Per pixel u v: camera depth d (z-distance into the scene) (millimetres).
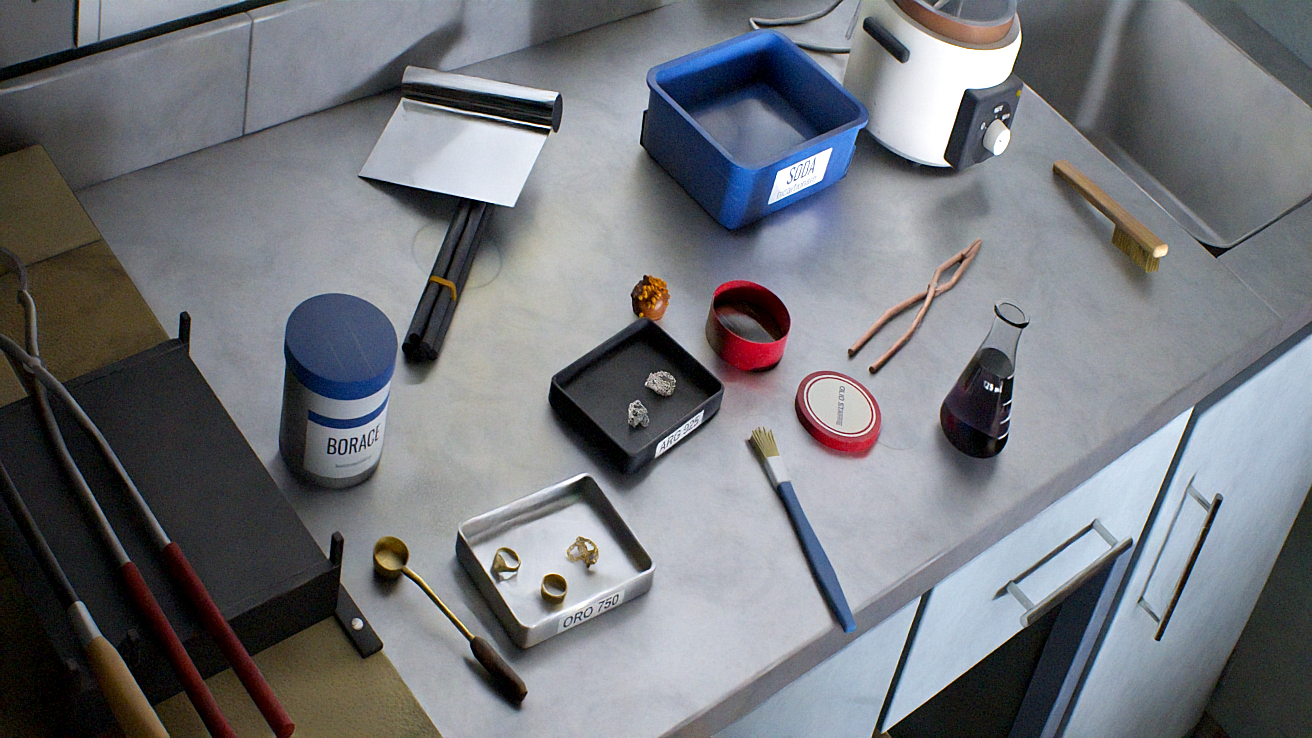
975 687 2075
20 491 1091
